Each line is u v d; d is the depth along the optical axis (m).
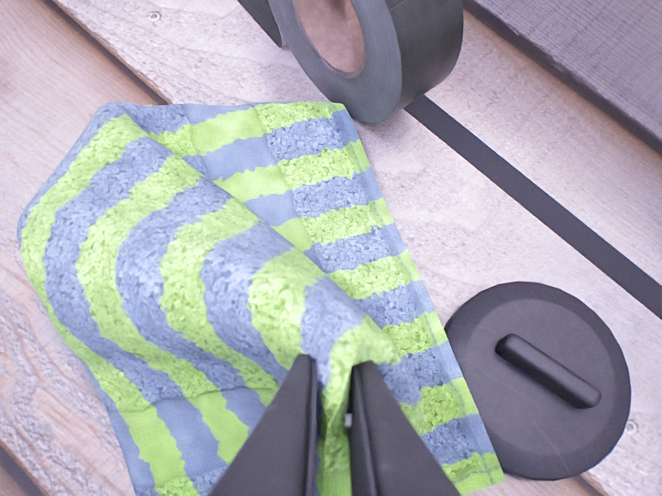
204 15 0.286
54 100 0.265
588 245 0.257
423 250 0.251
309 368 0.116
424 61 0.211
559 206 0.263
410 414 0.155
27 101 0.264
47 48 0.274
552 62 0.290
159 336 0.153
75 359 0.226
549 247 0.255
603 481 0.223
